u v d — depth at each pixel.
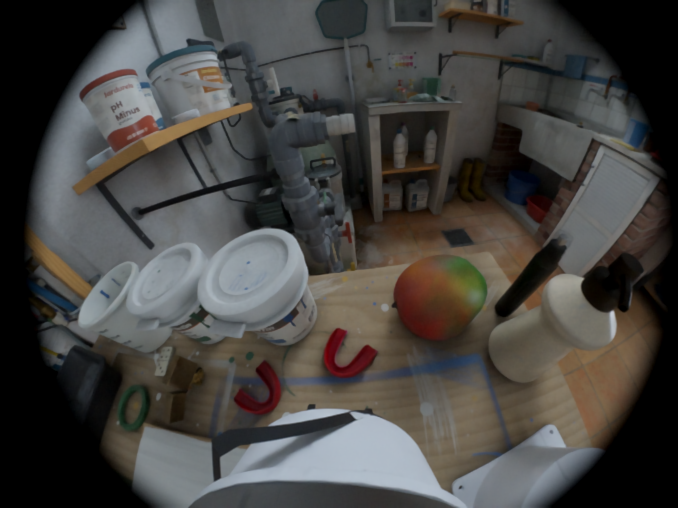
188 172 0.631
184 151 0.600
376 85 1.205
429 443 0.144
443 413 0.161
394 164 1.321
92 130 0.262
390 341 0.227
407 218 1.593
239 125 1.012
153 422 0.161
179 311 0.180
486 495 0.087
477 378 0.178
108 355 0.229
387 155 1.487
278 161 0.352
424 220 1.546
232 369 0.219
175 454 0.128
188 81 0.351
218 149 0.820
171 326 0.190
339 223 0.426
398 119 1.387
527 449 0.105
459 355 0.200
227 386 0.203
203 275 0.178
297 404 0.186
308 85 1.182
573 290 0.101
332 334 0.233
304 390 0.197
